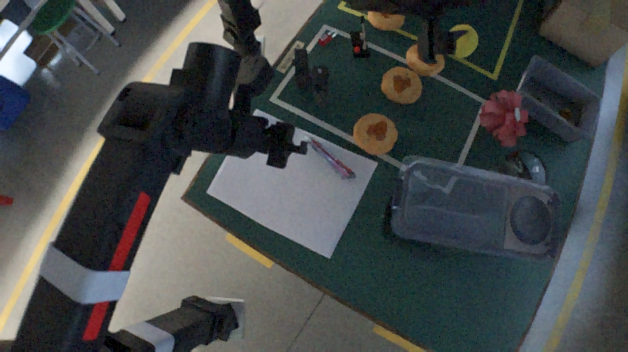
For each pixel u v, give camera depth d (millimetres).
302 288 1311
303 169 660
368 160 650
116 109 237
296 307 1292
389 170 640
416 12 324
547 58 663
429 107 665
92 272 186
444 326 545
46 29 1347
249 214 647
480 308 543
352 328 1240
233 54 312
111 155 225
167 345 314
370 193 632
